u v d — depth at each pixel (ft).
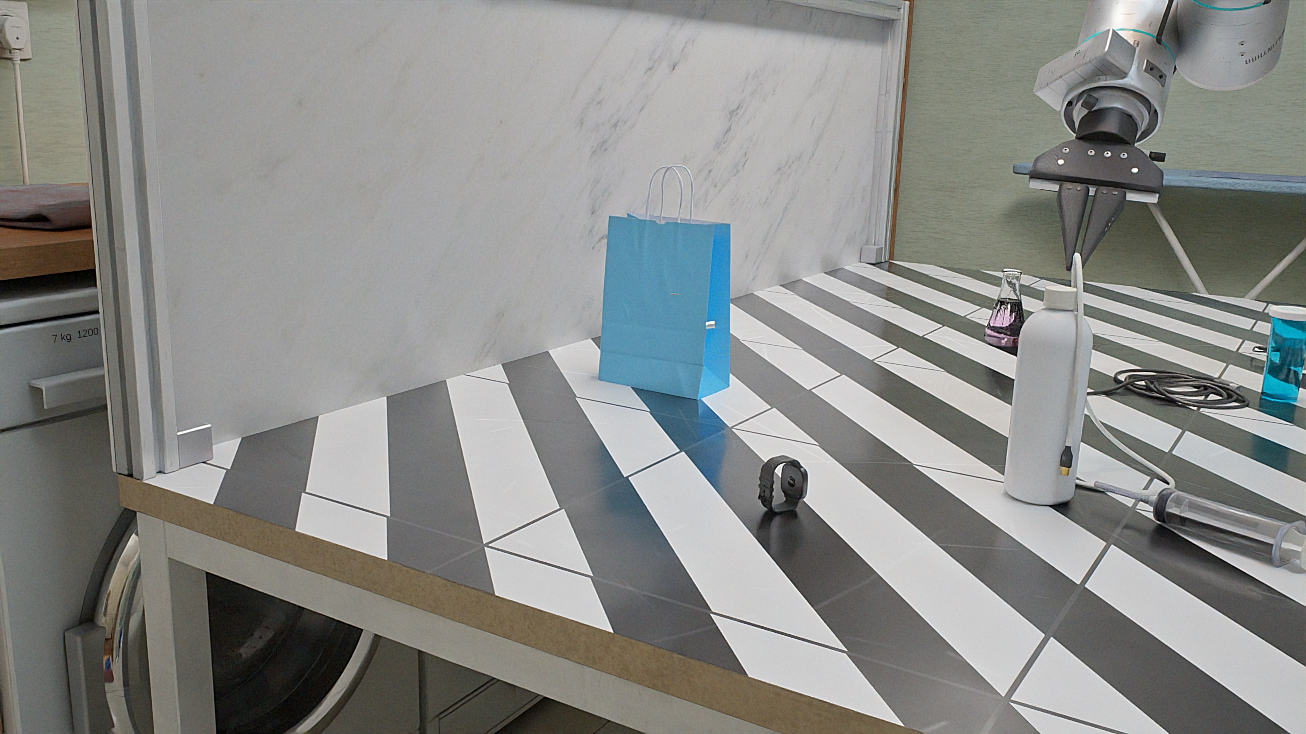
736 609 2.753
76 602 3.980
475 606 2.836
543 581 2.876
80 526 3.951
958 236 12.521
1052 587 2.931
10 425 3.672
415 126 4.423
